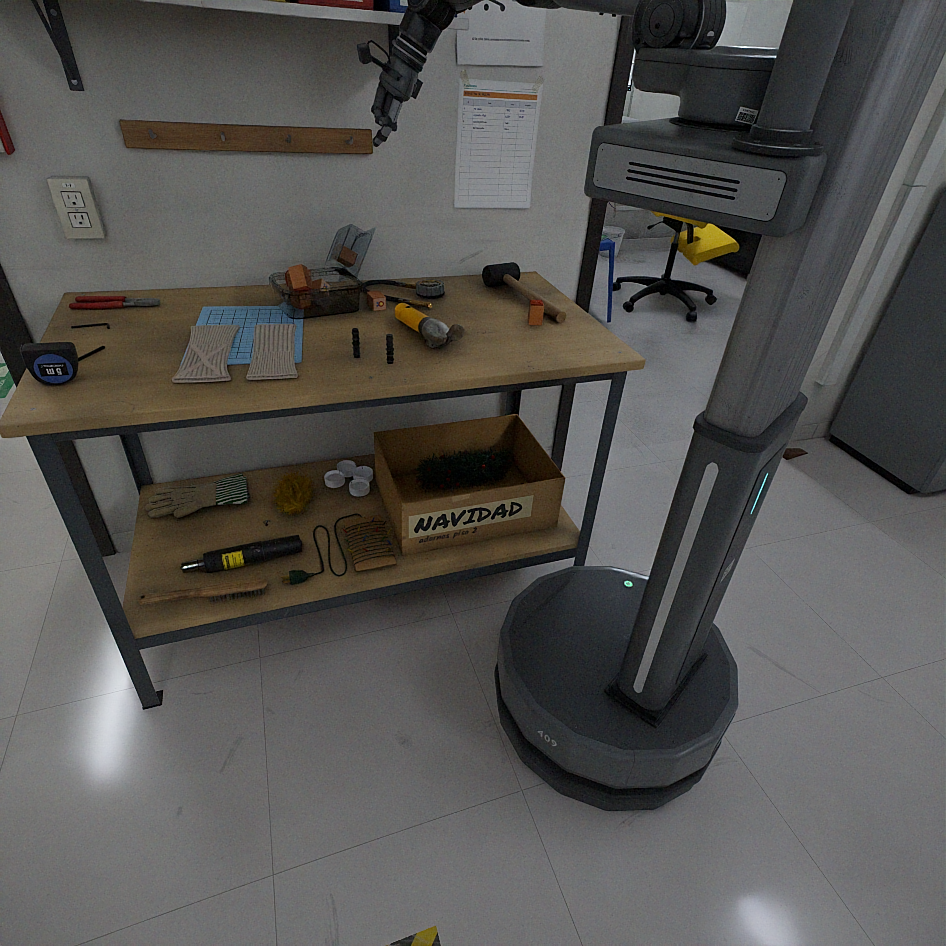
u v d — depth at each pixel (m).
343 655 1.620
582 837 1.292
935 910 1.236
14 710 1.455
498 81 1.494
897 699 1.619
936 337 2.188
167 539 1.579
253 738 1.424
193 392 1.099
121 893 1.173
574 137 1.627
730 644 1.728
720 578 1.089
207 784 1.337
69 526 1.144
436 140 1.522
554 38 1.484
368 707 1.502
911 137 1.978
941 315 2.163
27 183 1.318
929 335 2.208
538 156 1.624
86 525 1.154
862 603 1.890
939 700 1.626
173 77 1.296
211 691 1.515
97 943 1.113
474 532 1.613
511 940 1.144
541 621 1.436
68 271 1.429
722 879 1.248
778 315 0.787
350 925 1.148
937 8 0.625
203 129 1.347
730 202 0.692
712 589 1.083
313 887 1.193
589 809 1.338
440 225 1.640
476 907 1.181
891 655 1.735
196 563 1.466
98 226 1.364
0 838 1.240
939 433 2.224
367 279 1.657
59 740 1.401
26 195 1.329
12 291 1.417
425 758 1.407
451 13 1.086
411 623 1.718
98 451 1.687
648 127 0.774
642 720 1.245
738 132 0.770
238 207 1.464
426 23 1.080
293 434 1.848
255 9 1.108
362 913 1.164
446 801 1.333
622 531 2.095
